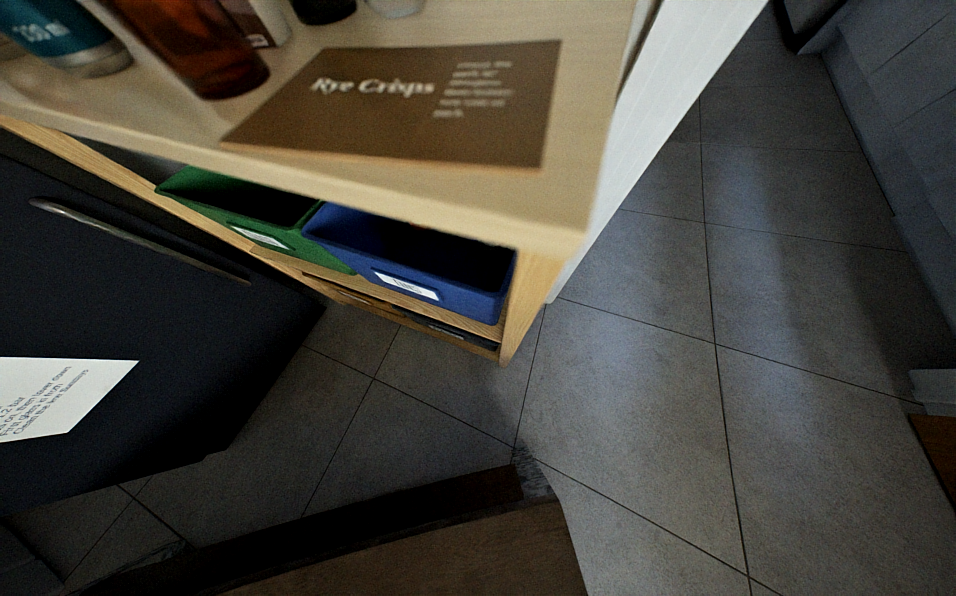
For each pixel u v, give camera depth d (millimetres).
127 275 558
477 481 649
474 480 651
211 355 743
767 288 957
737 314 923
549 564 382
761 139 1328
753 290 959
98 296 534
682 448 758
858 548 650
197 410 756
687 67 285
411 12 281
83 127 239
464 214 129
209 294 694
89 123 225
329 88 204
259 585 414
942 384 745
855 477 705
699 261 1039
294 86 212
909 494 685
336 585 401
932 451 706
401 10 287
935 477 697
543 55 188
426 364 961
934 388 754
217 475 874
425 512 634
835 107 1368
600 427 802
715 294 966
